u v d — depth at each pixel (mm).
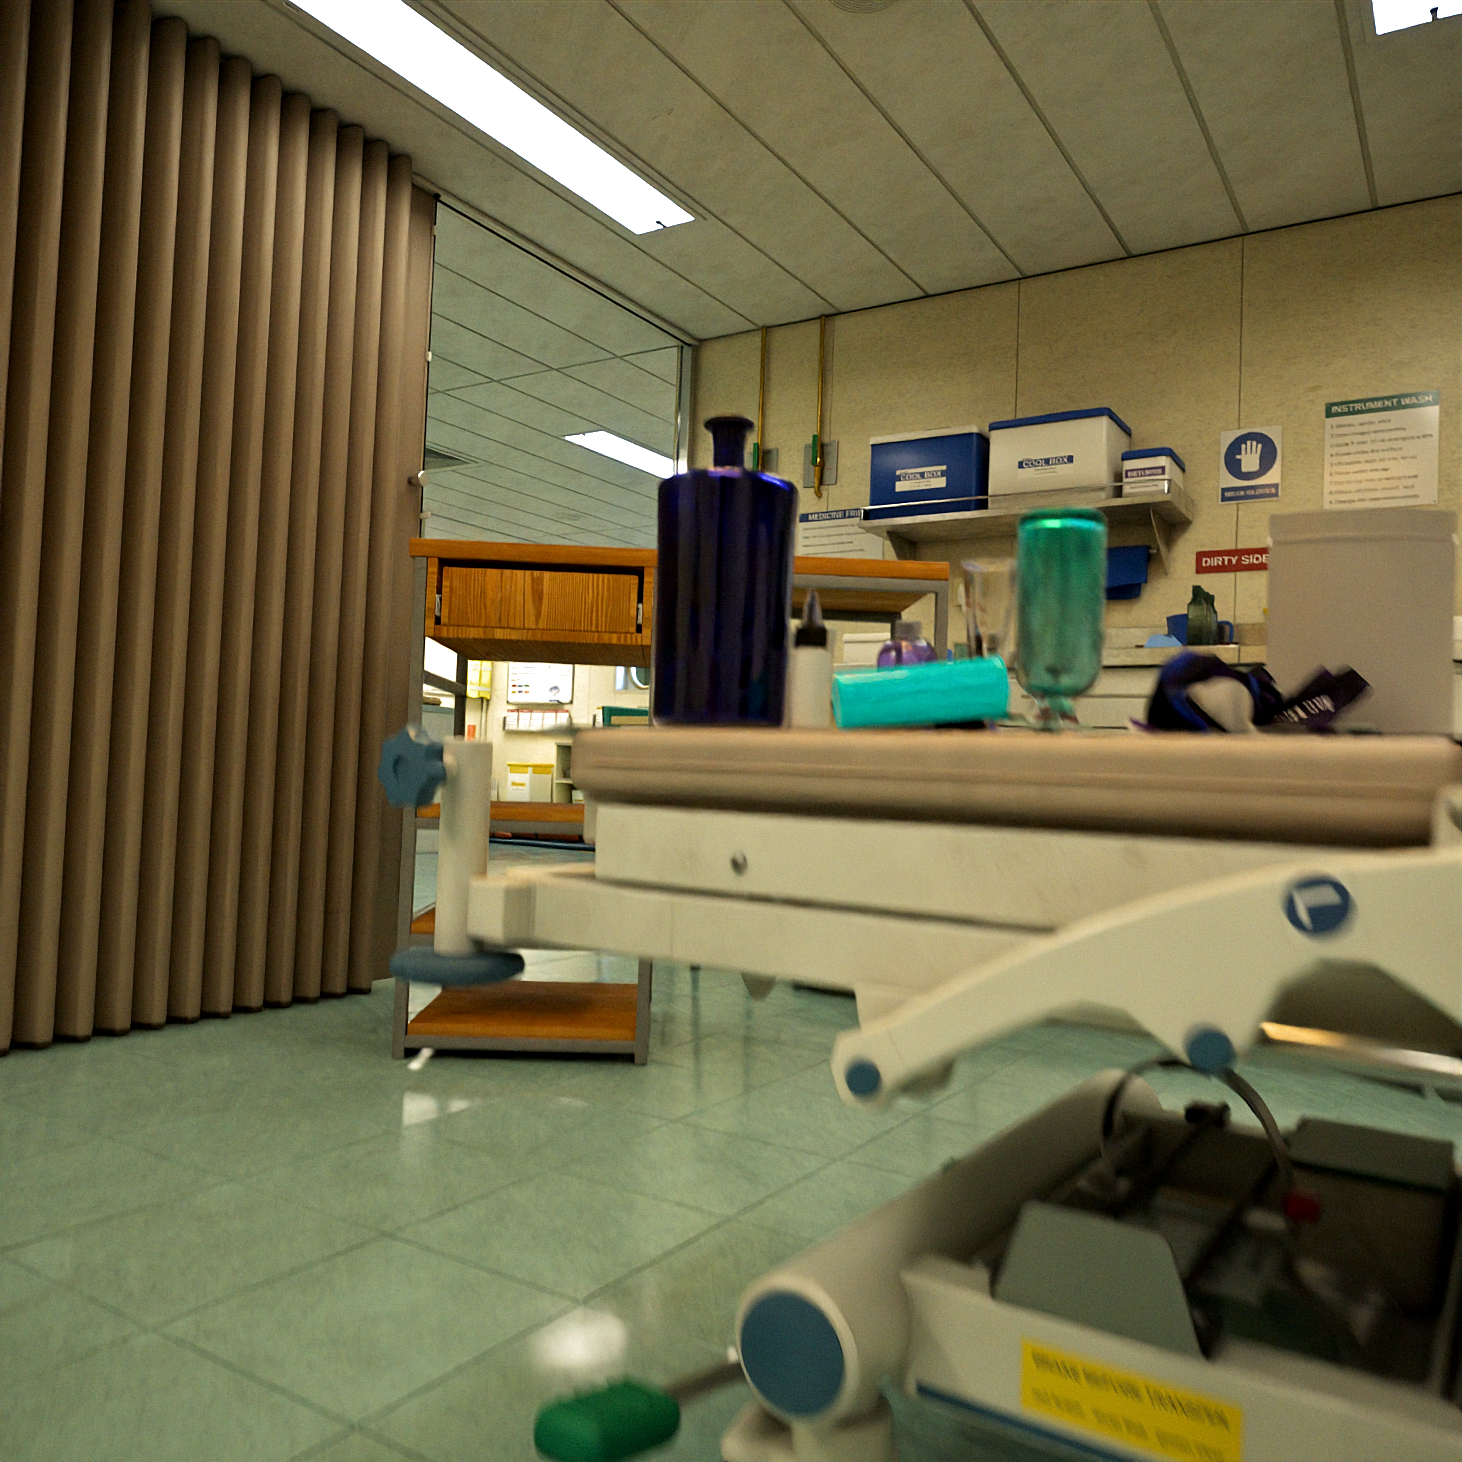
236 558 2537
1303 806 567
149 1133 1740
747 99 2608
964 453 3281
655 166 2913
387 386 2872
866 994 681
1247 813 582
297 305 2633
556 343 4160
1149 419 3261
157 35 2384
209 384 2485
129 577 2343
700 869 761
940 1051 606
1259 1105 815
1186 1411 635
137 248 2326
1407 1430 579
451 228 3295
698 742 771
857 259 3393
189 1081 2022
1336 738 600
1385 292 2968
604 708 4979
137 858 2336
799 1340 682
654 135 2771
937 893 668
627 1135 1818
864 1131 1885
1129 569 3192
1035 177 2896
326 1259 1331
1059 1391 674
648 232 3262
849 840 702
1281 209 3008
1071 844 627
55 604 2212
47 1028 2192
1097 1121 1074
